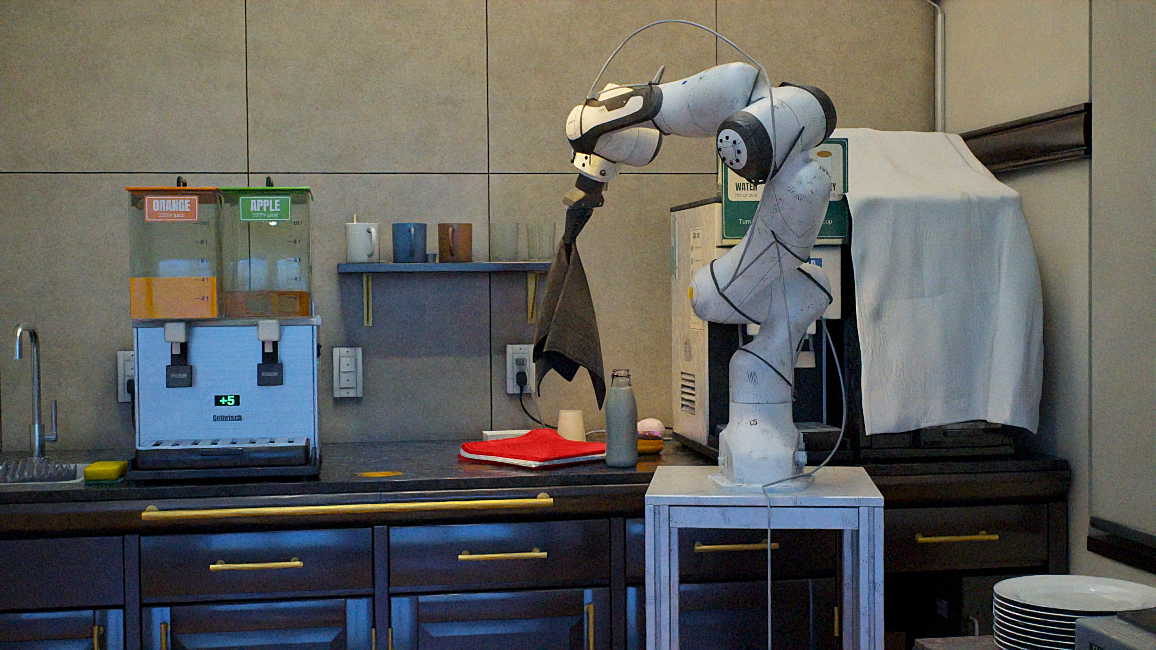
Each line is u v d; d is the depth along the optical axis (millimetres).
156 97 3413
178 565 2760
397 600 2826
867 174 3140
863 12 3674
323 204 3480
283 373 2926
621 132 2612
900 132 3267
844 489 2437
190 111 3426
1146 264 2705
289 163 3465
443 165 3521
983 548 3010
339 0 3472
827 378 3183
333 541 2803
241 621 2781
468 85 3525
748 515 2375
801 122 2313
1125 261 2778
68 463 2980
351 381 3476
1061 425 3074
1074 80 2998
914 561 2987
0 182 3365
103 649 2743
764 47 3637
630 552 2895
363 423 3509
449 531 2838
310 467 2807
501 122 3540
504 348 3557
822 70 3661
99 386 3412
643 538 2898
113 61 3396
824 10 3658
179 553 2759
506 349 3539
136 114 3407
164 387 2891
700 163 3620
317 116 3472
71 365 3401
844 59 3670
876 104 3686
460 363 3541
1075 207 3001
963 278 2988
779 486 2417
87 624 2737
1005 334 2955
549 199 3564
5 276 3372
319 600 2803
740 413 2518
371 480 2807
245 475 2788
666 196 3609
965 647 2077
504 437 3252
